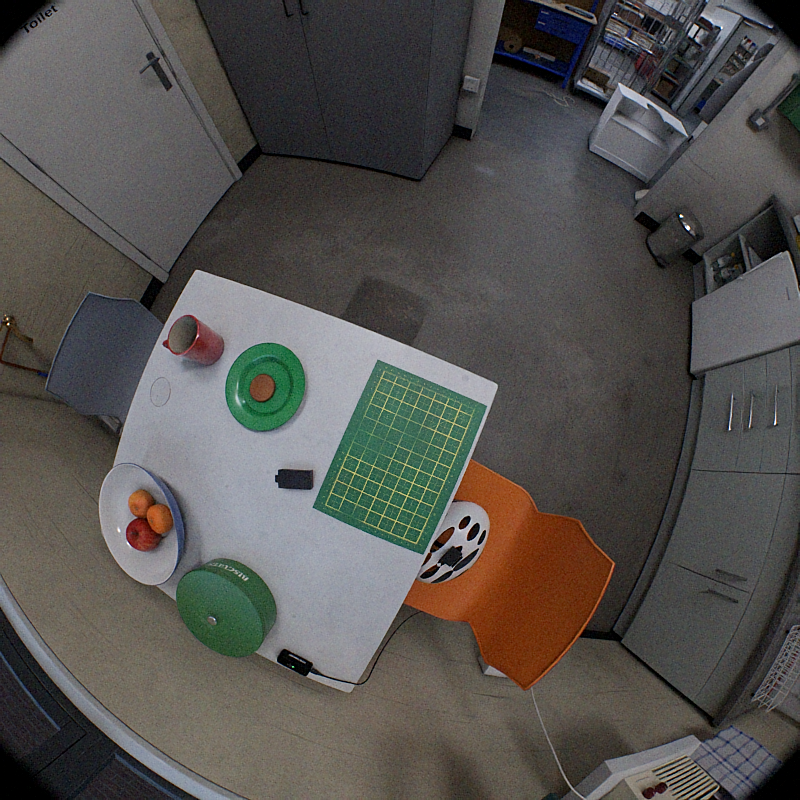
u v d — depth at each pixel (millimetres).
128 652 278
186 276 1376
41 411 722
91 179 626
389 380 532
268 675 427
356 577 483
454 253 1380
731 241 1009
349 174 1468
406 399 527
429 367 538
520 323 1328
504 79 1720
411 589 731
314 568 485
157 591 479
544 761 302
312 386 533
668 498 1198
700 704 348
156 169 918
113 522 433
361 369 537
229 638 386
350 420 522
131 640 307
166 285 1371
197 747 184
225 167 1330
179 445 515
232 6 417
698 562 789
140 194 921
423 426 520
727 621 490
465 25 688
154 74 529
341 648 458
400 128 1100
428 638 804
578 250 1399
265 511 499
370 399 527
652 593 951
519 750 346
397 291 1348
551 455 1240
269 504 501
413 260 1373
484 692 569
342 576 483
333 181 1460
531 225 1417
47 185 438
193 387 532
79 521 478
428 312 1333
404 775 263
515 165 1495
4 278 435
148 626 369
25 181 336
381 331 1319
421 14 487
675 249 1233
